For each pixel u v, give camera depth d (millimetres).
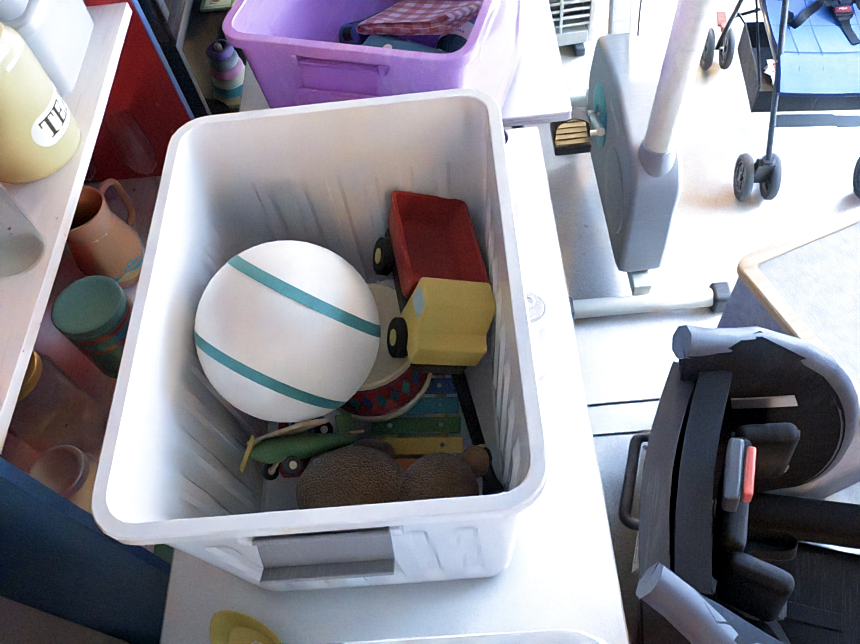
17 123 843
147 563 989
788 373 1081
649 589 872
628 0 1870
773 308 1311
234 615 921
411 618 929
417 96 900
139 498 705
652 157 1644
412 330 916
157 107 1273
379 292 1036
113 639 1407
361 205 1038
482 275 965
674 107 1507
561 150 1830
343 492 868
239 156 955
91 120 967
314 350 784
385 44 1351
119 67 1201
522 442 700
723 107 2400
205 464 851
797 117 2014
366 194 1016
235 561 794
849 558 1450
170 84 1234
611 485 1752
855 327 1279
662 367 1909
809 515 1451
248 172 978
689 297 1948
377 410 1021
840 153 2246
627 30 1921
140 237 1257
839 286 1328
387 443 953
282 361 777
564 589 931
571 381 1089
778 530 1478
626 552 1665
